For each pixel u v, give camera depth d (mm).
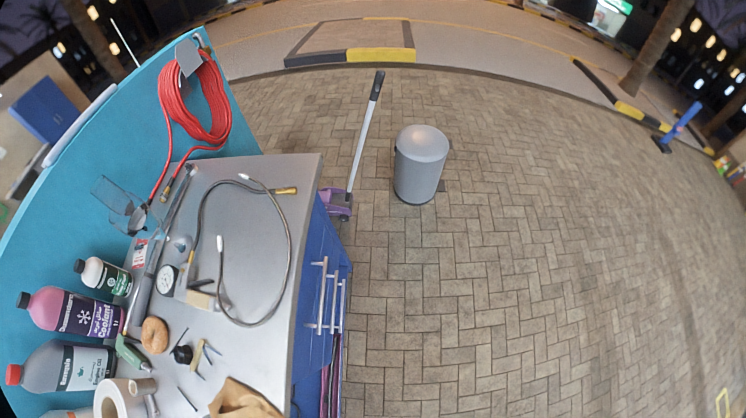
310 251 552
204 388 238
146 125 426
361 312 1141
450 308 1146
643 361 724
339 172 1637
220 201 458
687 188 1648
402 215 1458
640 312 936
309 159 520
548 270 1225
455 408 828
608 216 1429
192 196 465
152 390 197
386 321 1120
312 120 1964
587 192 1563
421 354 1013
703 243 1128
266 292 357
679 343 681
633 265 1158
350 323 1106
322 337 606
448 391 888
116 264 324
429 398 872
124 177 366
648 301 965
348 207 1377
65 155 181
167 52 431
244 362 281
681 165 1948
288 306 346
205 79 618
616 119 2368
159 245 367
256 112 2094
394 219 1442
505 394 840
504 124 1976
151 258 340
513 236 1368
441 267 1276
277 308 343
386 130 1881
